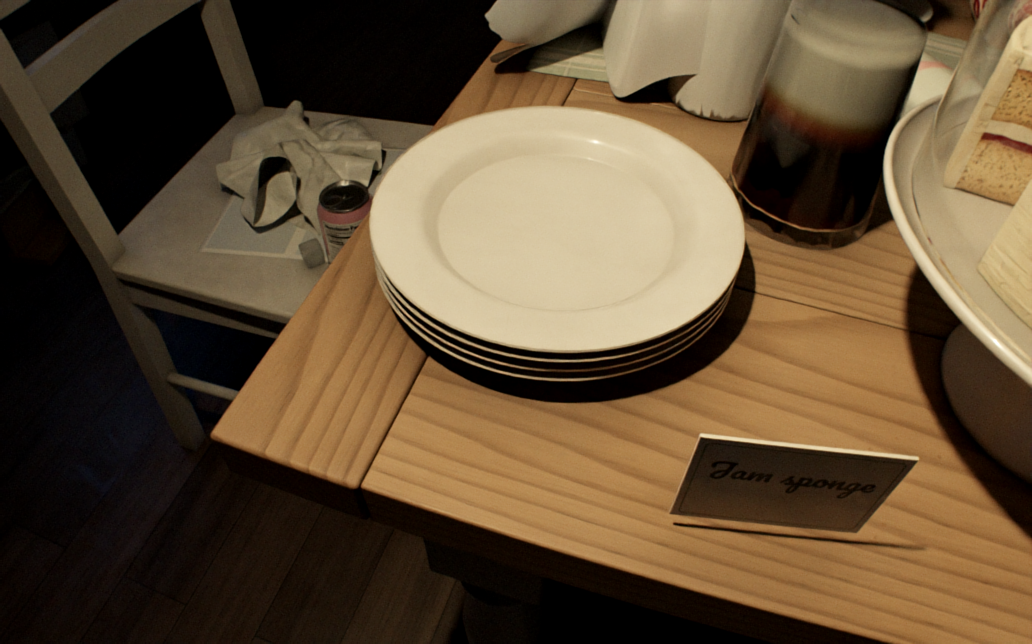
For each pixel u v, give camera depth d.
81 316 1.405
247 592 1.020
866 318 0.392
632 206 0.412
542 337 0.328
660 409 0.349
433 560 0.452
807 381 0.360
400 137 1.036
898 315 0.393
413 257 0.365
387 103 1.966
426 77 2.069
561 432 0.340
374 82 2.051
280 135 0.991
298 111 0.996
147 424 1.224
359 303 0.397
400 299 0.351
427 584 1.037
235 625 0.985
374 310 0.393
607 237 0.393
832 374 0.364
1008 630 0.268
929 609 0.276
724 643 0.973
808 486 0.268
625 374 0.364
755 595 0.283
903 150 0.315
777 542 0.299
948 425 0.340
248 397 0.352
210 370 1.311
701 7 0.472
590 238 0.393
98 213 0.811
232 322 0.866
